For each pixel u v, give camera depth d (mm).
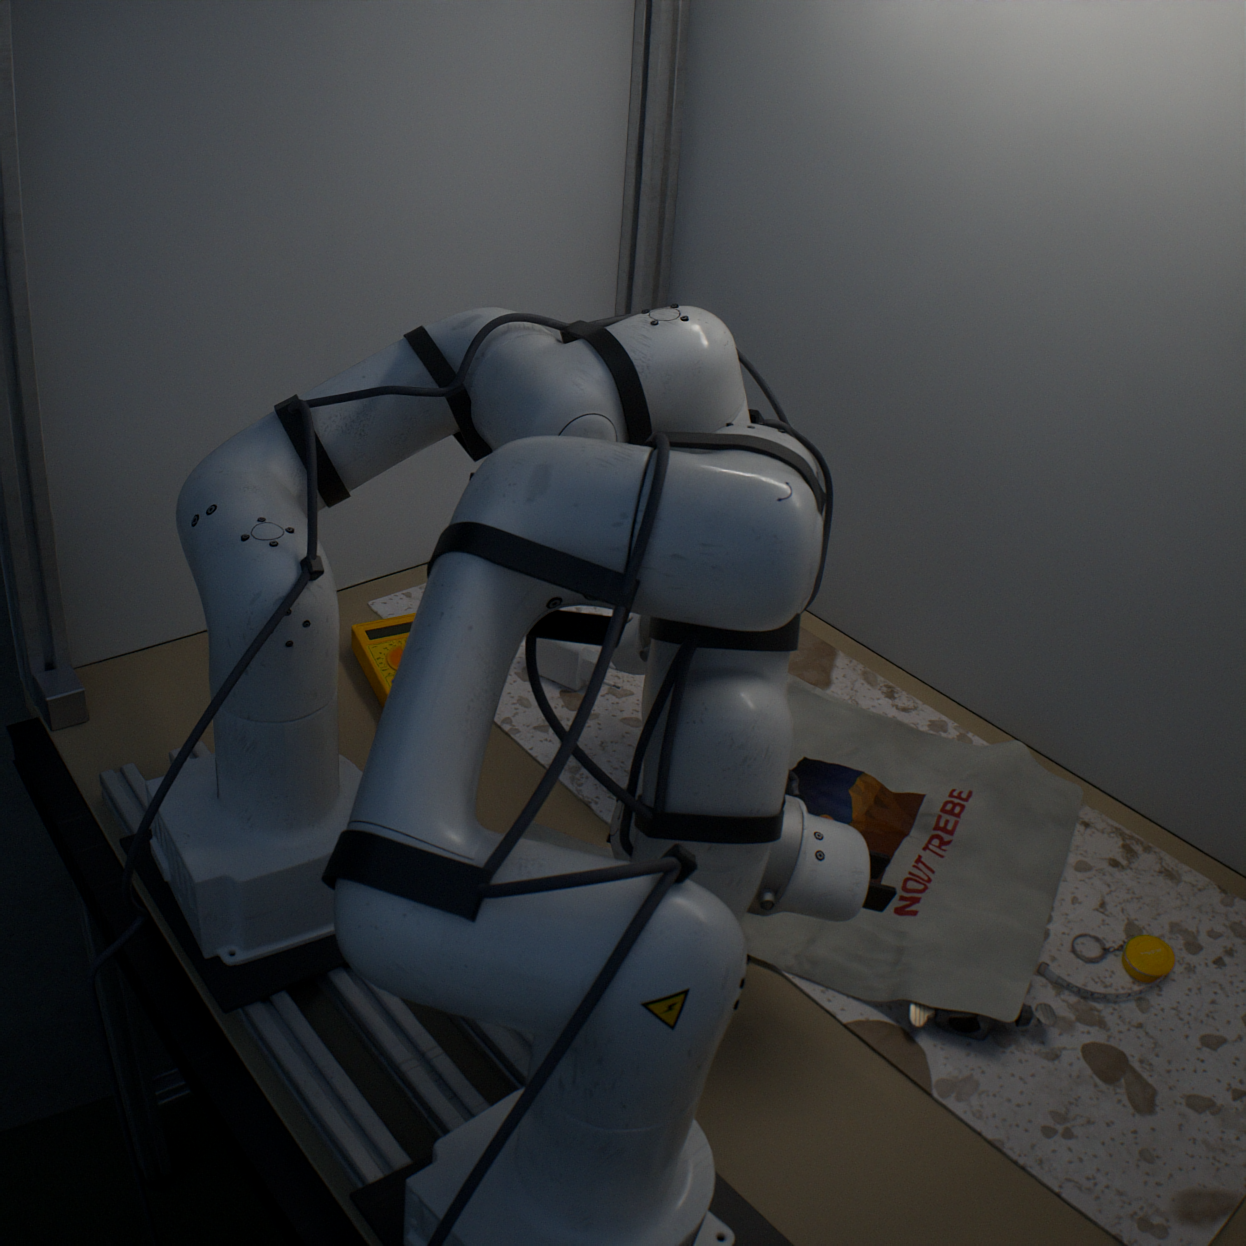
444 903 438
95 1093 1434
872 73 1003
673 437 601
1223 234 747
